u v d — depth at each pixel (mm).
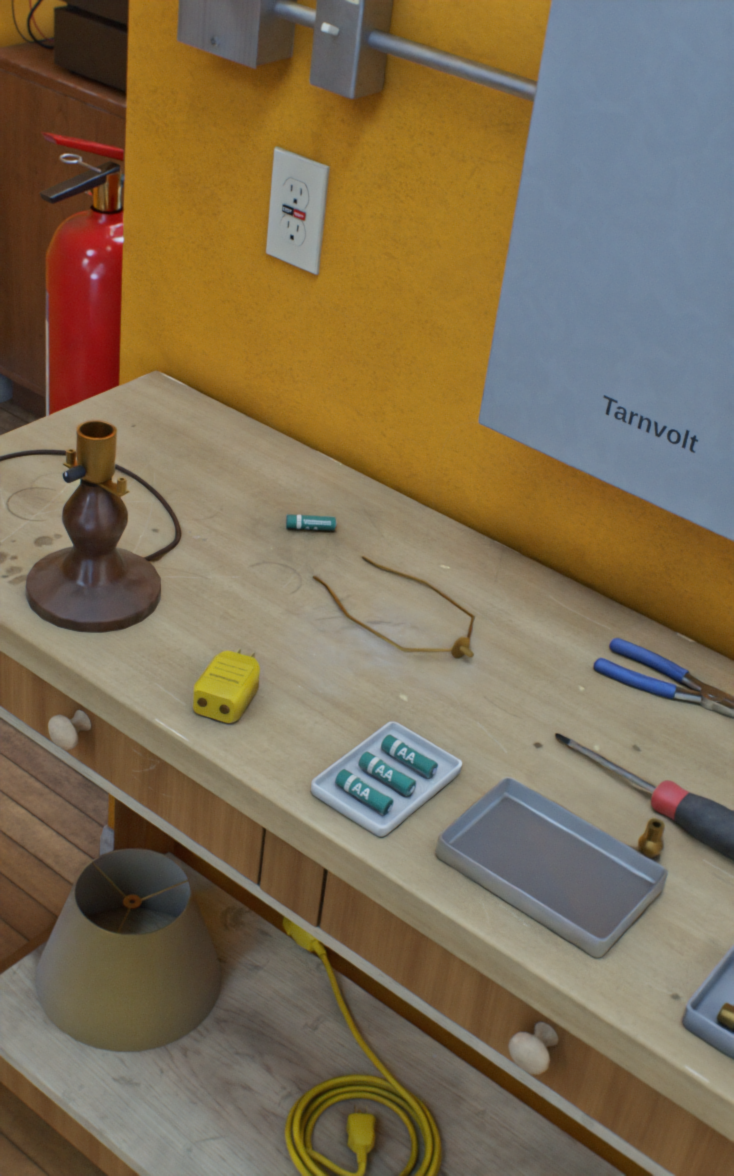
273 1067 1813
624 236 1209
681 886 1174
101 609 1359
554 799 1241
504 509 1547
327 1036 1859
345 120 1485
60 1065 1784
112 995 1786
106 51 2875
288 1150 1695
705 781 1279
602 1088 1142
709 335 1195
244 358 1700
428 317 1514
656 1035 1052
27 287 3247
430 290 1499
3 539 1464
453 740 1289
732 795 1268
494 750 1283
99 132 2927
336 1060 1831
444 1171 1722
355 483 1619
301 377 1656
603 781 1265
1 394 3494
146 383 1754
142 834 2022
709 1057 1041
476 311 1474
